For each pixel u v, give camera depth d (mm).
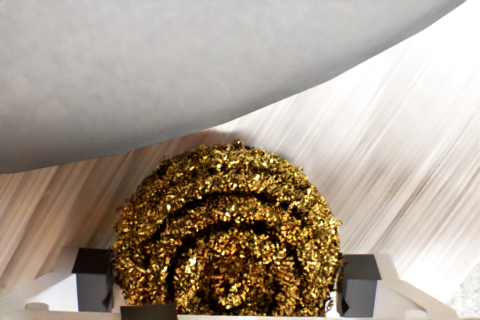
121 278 222
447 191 239
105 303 224
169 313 184
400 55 225
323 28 142
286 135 231
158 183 216
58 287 213
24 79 137
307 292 216
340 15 140
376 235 242
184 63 139
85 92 140
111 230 238
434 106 230
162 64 139
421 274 247
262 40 140
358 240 242
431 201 239
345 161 234
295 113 229
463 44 225
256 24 137
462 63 226
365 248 243
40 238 238
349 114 230
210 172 215
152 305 189
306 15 138
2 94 138
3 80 137
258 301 213
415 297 210
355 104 229
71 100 141
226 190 210
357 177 236
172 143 231
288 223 209
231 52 140
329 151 233
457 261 246
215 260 209
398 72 227
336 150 233
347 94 228
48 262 241
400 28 150
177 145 231
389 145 233
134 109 146
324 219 218
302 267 214
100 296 222
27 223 237
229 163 214
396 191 238
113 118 147
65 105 142
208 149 232
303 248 211
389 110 230
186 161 217
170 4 131
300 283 216
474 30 224
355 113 230
